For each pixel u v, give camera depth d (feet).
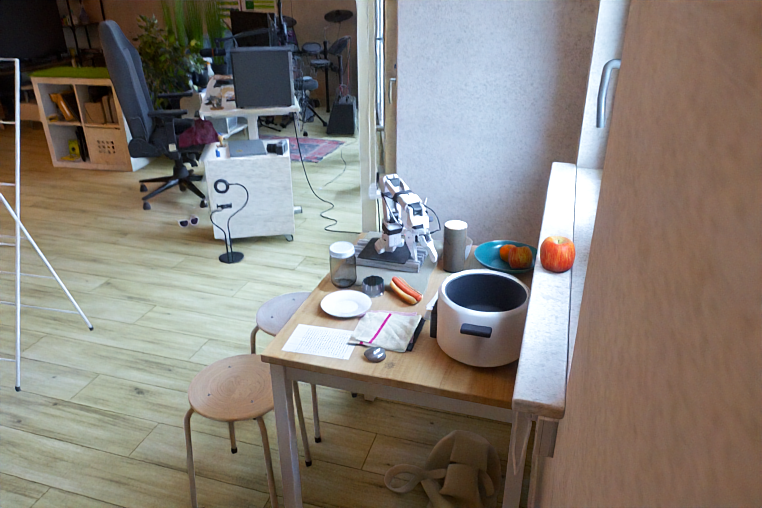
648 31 1.584
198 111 12.972
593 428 1.653
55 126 17.197
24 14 22.411
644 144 1.377
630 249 1.381
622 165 1.796
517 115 7.369
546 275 4.226
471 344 4.592
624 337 1.294
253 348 7.312
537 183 7.655
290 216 12.354
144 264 11.805
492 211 7.995
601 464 1.395
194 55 16.186
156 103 17.721
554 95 7.143
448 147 7.800
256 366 6.365
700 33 0.916
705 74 0.846
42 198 15.160
